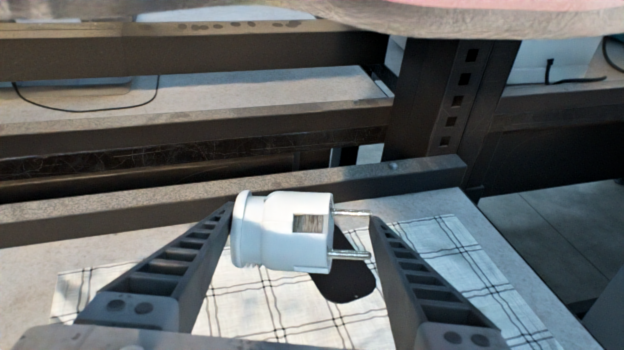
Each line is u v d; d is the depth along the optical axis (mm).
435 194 503
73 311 349
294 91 689
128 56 469
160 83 679
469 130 603
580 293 1418
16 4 61
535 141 808
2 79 450
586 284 1451
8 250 395
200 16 945
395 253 167
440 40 455
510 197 1798
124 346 90
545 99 678
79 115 587
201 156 570
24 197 592
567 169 884
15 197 588
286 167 684
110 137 518
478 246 438
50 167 522
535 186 889
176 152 557
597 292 1427
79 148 516
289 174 461
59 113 587
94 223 404
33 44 439
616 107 736
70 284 369
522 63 730
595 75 827
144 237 418
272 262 190
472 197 823
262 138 580
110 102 620
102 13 66
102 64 467
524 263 426
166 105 625
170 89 665
